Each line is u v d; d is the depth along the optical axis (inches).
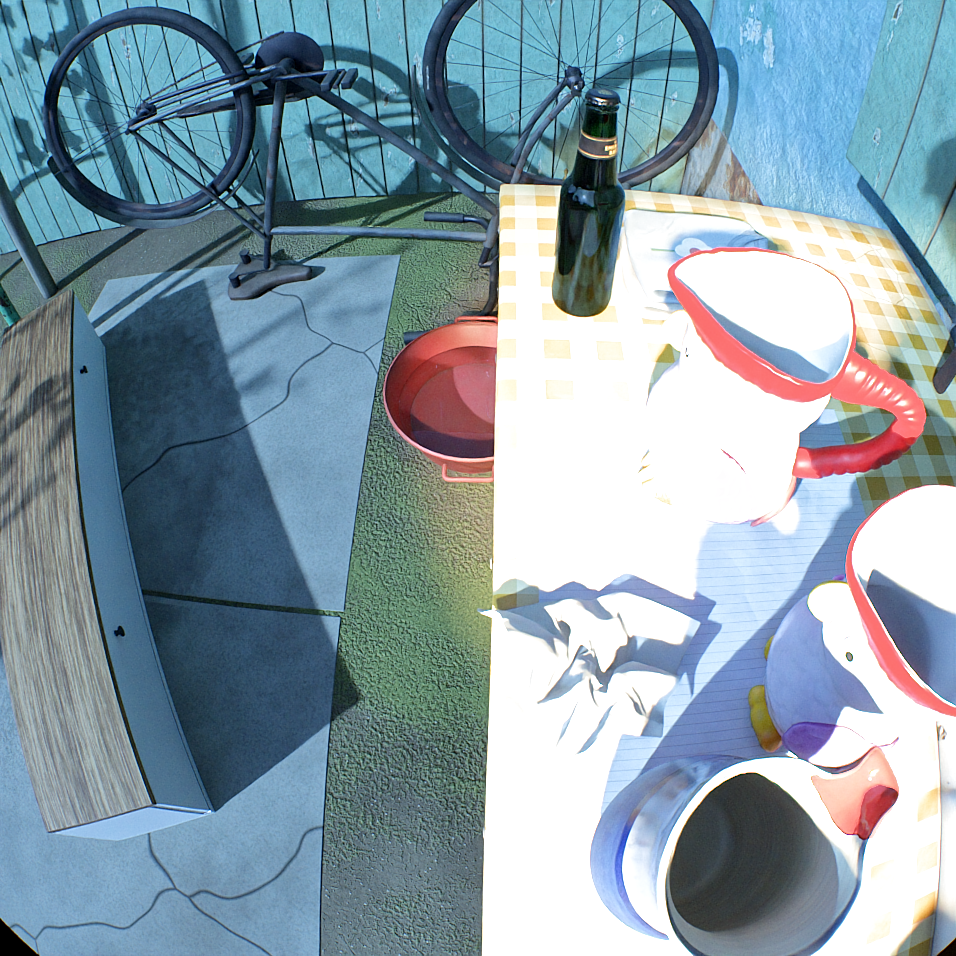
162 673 43.18
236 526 51.42
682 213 25.41
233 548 50.21
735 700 15.44
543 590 17.57
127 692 34.75
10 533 39.10
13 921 26.41
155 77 58.62
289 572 49.09
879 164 23.59
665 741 14.92
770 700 13.26
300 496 53.14
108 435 55.43
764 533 18.39
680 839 13.02
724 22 50.25
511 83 63.44
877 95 21.94
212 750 40.16
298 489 53.54
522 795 14.25
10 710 39.48
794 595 17.14
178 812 33.03
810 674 12.01
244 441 56.49
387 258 71.00
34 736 30.04
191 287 69.75
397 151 71.75
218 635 45.70
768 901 8.96
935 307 26.04
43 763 29.02
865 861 6.38
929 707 8.06
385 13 55.38
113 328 66.43
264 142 69.38
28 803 34.57
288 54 47.15
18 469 42.66
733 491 16.08
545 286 24.70
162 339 64.76
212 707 42.20
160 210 59.11
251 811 37.59
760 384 12.93
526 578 17.80
